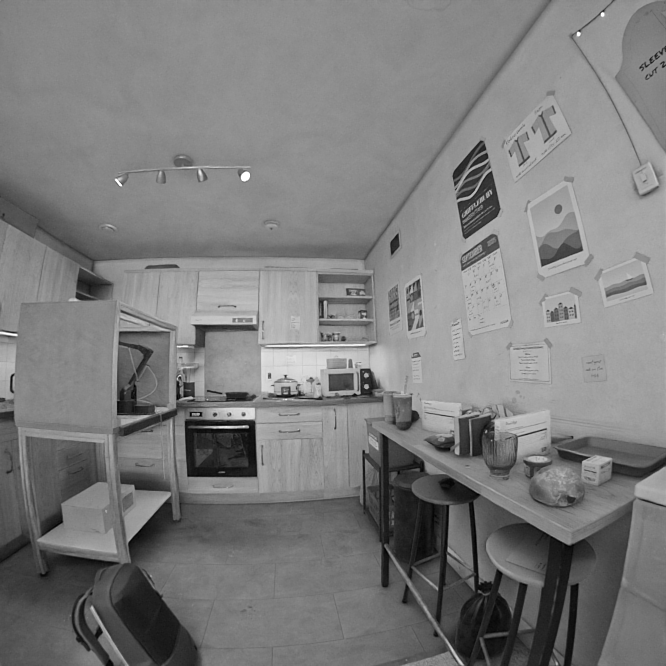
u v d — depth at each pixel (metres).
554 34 0.614
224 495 2.183
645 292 0.525
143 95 0.979
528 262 0.937
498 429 0.626
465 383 1.352
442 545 0.948
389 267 2.428
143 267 2.810
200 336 2.673
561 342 0.803
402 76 1.008
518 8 0.633
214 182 1.712
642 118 0.448
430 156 1.530
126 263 2.781
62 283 1.910
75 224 1.932
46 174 1.298
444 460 0.726
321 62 0.945
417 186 1.821
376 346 2.819
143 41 0.734
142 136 1.221
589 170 0.642
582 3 0.473
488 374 1.179
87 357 1.142
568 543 0.315
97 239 2.249
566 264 0.770
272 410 2.293
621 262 0.587
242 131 1.305
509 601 0.862
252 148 1.440
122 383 1.904
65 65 0.716
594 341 0.682
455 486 1.082
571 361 0.763
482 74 0.950
